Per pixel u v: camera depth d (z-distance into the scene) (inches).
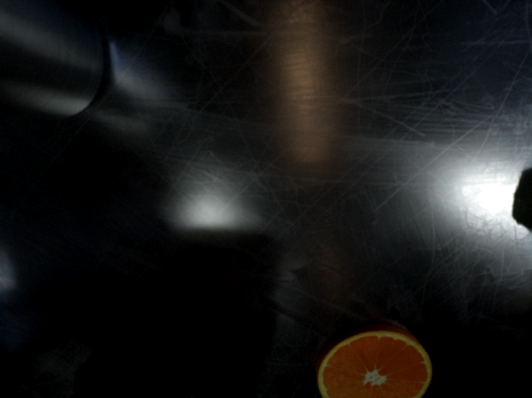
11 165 4.51
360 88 4.03
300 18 3.78
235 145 4.33
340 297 5.14
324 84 4.03
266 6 3.75
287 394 5.91
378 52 3.88
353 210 4.61
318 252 4.86
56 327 5.50
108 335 5.04
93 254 4.98
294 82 4.03
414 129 4.19
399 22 3.77
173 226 4.77
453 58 3.89
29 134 4.35
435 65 3.92
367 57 3.91
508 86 3.98
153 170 4.48
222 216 4.70
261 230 4.76
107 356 4.61
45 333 5.56
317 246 4.83
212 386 5.89
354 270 4.96
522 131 4.16
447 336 5.35
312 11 3.75
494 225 4.63
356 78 3.99
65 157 4.45
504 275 4.92
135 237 4.85
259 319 5.33
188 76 4.04
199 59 3.96
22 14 2.49
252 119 4.20
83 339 5.58
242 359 5.65
